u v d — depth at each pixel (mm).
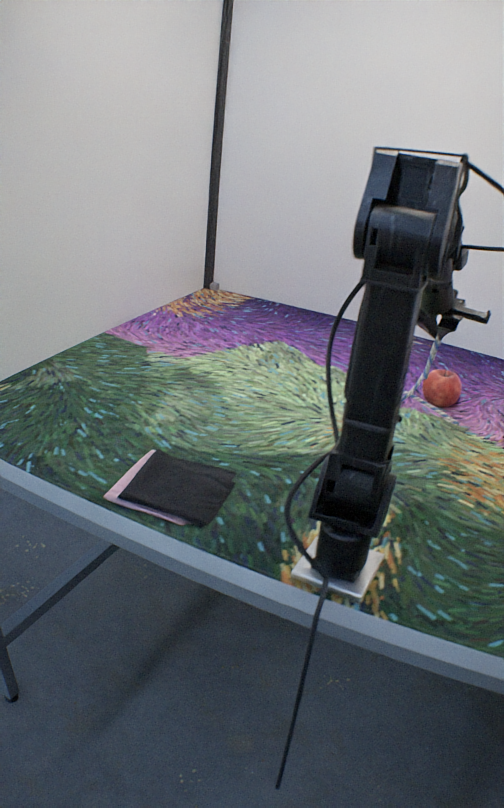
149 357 1231
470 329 1403
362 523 672
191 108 1379
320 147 1406
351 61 1288
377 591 684
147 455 892
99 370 1160
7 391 1054
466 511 835
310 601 680
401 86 1261
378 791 1139
